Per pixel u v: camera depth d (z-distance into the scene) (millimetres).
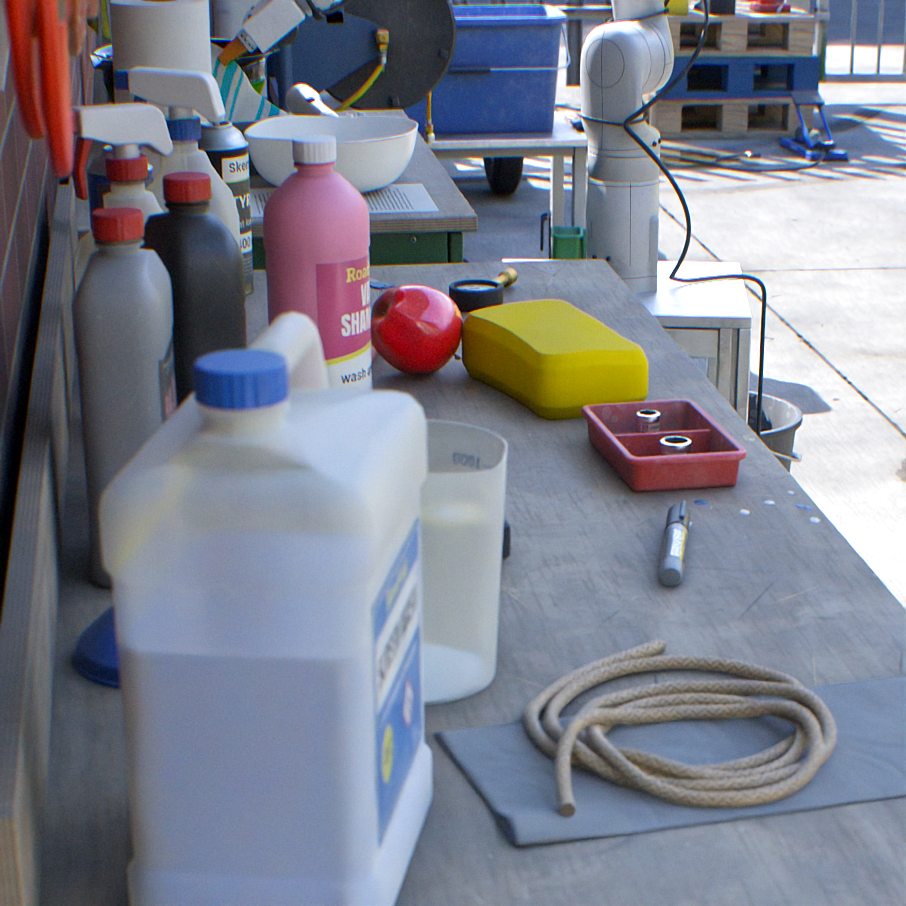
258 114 2940
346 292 1829
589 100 2842
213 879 1144
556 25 5318
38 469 1528
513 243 6650
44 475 1517
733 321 2836
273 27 2779
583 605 1593
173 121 2041
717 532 1734
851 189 7481
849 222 6999
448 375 2119
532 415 2005
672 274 2950
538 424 1981
